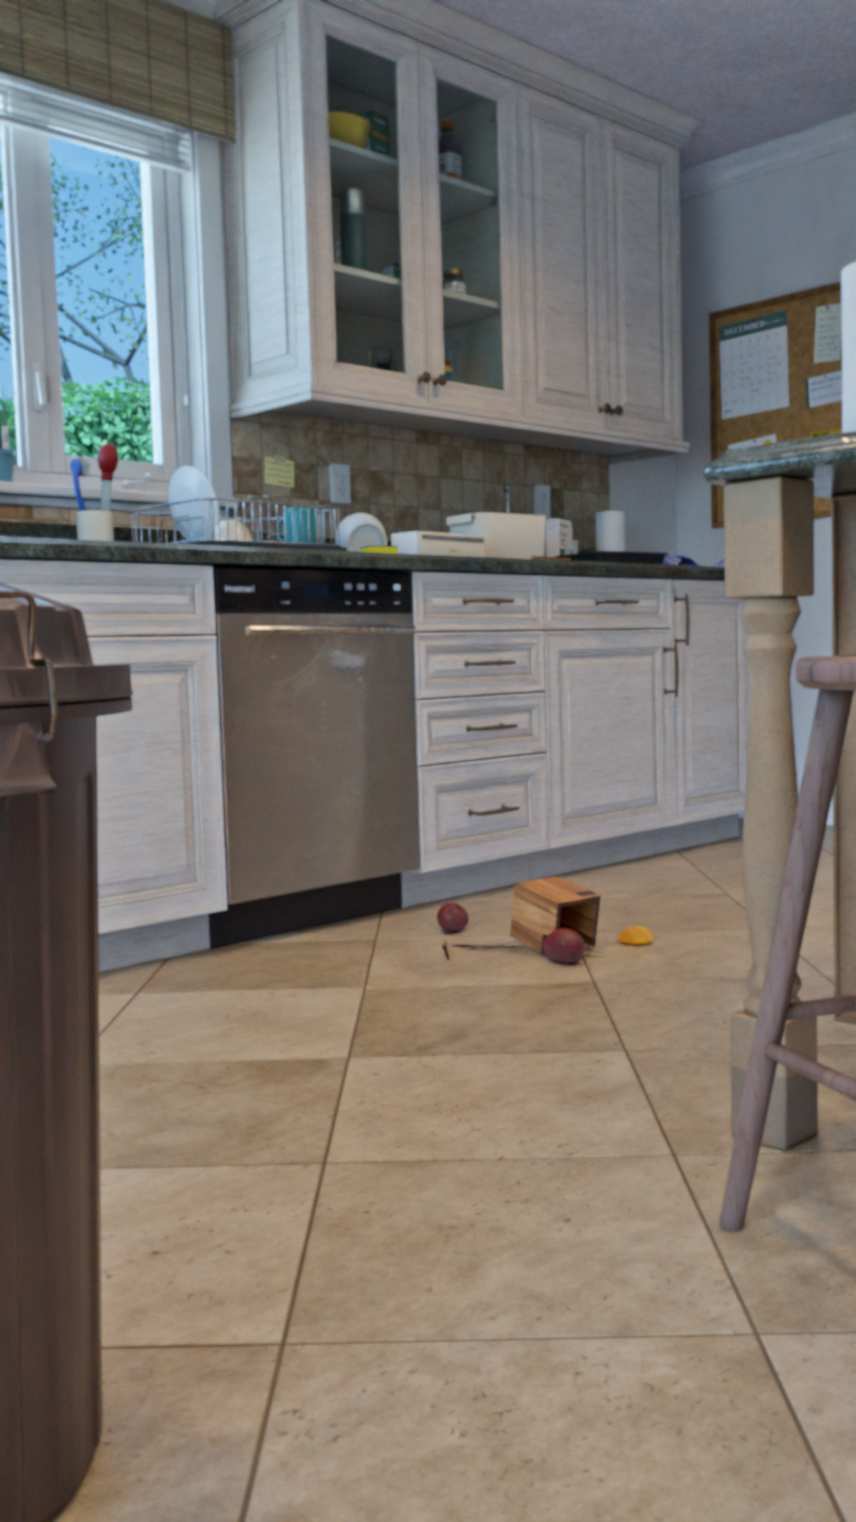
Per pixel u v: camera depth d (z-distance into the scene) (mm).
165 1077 2119
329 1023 2403
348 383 3541
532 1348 1264
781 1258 1434
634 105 4292
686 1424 1133
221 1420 1160
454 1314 1333
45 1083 996
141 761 2811
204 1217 1583
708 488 5064
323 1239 1514
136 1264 1465
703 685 4250
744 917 3226
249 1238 1522
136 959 2908
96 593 2727
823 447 1589
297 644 3091
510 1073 2089
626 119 4297
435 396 3768
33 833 972
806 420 4741
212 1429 1147
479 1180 1669
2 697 895
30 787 897
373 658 3258
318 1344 1283
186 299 3647
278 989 2661
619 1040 2250
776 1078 1732
